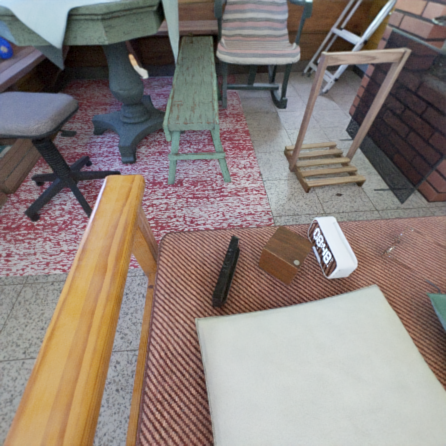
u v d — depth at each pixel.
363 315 0.388
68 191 1.357
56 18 0.785
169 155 1.242
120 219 0.417
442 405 0.311
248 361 0.341
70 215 1.238
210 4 2.095
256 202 1.294
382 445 0.275
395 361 0.340
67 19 0.819
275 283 0.531
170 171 1.332
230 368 0.344
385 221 0.654
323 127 1.820
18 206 1.281
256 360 0.340
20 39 0.868
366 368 0.330
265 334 0.366
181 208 1.267
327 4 2.152
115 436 0.687
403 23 1.376
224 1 1.606
